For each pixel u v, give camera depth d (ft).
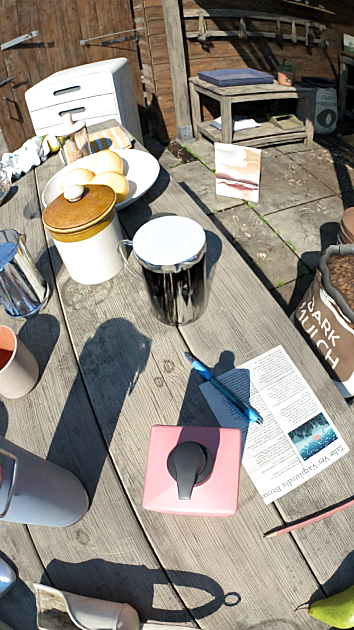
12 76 4.455
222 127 6.305
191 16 4.900
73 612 0.700
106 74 4.203
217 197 6.255
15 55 4.083
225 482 0.817
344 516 1.033
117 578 0.973
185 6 4.644
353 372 3.161
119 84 4.641
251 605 0.862
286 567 0.949
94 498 1.182
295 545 1.007
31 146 2.658
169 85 6.510
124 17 4.913
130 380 1.473
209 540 1.059
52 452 1.300
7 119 5.143
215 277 1.758
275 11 5.095
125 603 0.829
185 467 0.688
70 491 1.003
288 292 4.853
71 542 1.066
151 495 0.815
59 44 4.575
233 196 6.203
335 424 1.268
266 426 1.303
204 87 5.956
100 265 1.704
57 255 1.972
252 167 5.490
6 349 1.523
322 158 7.072
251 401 1.371
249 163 5.444
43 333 1.653
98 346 1.584
